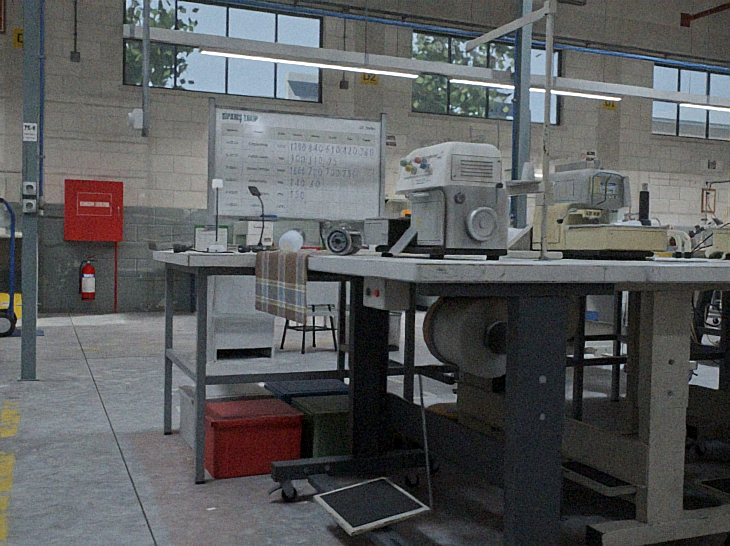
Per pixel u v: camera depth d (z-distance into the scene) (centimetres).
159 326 743.4
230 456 269.6
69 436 322.8
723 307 352.8
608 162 1136.9
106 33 866.2
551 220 248.7
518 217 549.6
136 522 226.1
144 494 251.1
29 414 361.6
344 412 284.9
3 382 440.0
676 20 1175.4
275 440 275.9
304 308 211.6
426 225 188.1
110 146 872.3
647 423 197.4
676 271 174.7
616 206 242.7
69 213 838.4
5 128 830.7
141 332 692.1
